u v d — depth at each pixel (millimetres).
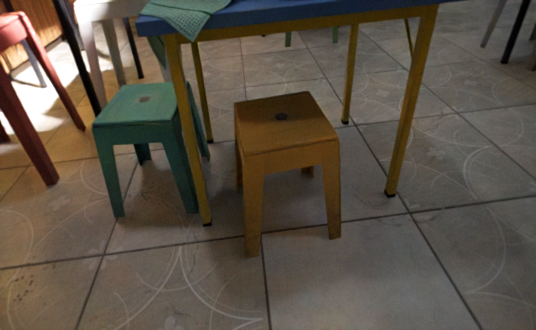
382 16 656
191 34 558
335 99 1449
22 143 1013
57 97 1676
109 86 1745
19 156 1254
